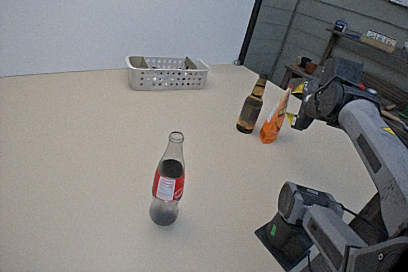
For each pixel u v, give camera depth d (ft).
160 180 1.240
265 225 1.547
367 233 4.860
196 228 1.464
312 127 2.935
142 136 2.164
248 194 1.791
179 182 1.252
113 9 2.906
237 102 3.155
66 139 1.933
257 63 7.616
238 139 2.408
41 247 1.151
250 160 2.152
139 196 1.596
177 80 3.042
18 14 2.359
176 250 1.313
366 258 0.513
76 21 2.746
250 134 2.531
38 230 1.228
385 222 0.561
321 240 0.858
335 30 5.713
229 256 1.333
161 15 3.295
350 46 5.881
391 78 5.110
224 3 3.742
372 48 5.406
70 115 2.228
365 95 1.040
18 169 1.557
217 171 1.950
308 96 1.554
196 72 3.071
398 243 0.426
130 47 3.309
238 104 3.108
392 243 0.450
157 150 2.037
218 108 2.908
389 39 4.715
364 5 5.391
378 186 0.647
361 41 5.135
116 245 1.268
